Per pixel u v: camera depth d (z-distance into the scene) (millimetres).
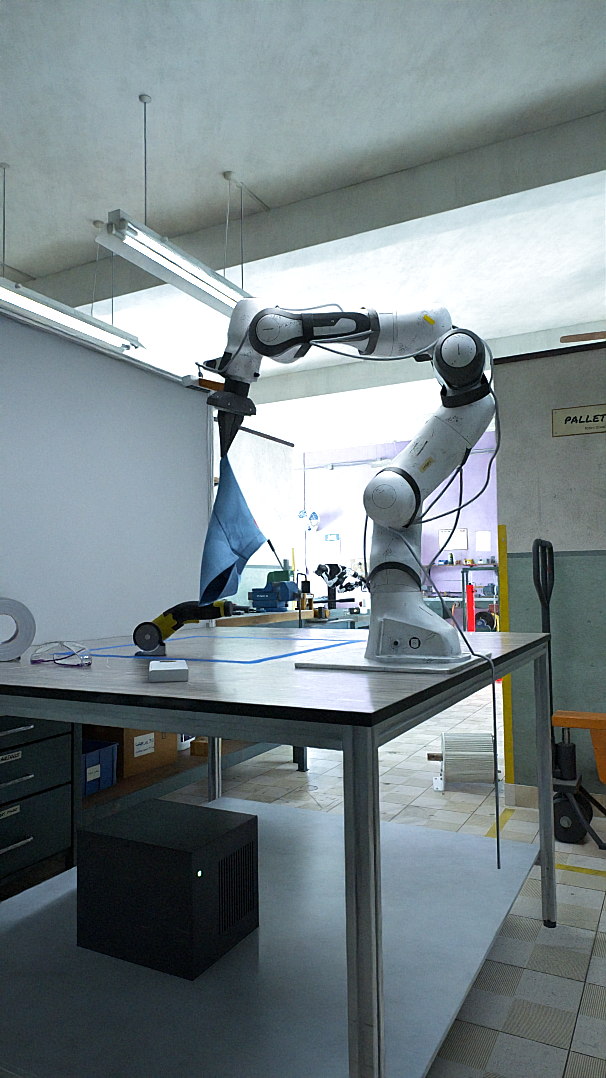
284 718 1009
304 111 3485
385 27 2963
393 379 7287
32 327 2120
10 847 2208
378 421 10203
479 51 3106
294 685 1207
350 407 9455
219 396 1584
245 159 3873
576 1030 1683
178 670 1279
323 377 7662
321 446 10612
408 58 3141
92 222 4521
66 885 1988
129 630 2439
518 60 3164
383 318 1500
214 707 1066
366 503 1452
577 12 2900
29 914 1816
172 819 1726
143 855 1572
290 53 3101
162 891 1544
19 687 1260
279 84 3293
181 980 1504
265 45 3052
